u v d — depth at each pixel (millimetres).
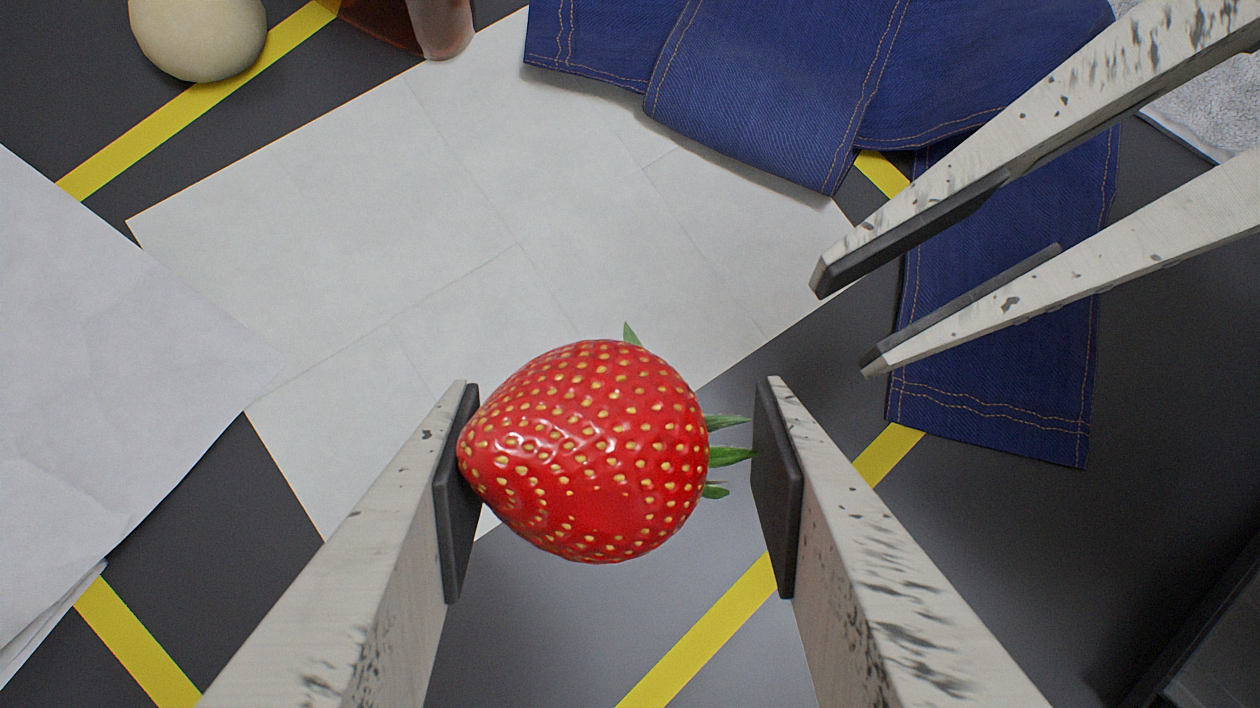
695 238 432
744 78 427
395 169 426
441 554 124
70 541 362
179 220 411
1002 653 86
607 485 124
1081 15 426
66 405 379
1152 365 438
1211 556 417
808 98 428
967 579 404
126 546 375
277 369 396
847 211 443
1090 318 438
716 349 419
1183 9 134
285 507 385
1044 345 429
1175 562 415
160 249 407
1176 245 131
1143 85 136
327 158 424
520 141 436
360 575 97
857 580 96
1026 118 136
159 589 373
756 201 439
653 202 434
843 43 454
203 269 406
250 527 382
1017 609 403
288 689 81
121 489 373
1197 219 131
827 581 108
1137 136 469
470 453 119
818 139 420
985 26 441
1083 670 399
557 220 427
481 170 430
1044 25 426
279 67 434
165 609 371
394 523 107
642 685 380
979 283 434
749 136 422
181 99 425
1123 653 402
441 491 119
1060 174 456
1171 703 355
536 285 419
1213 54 144
